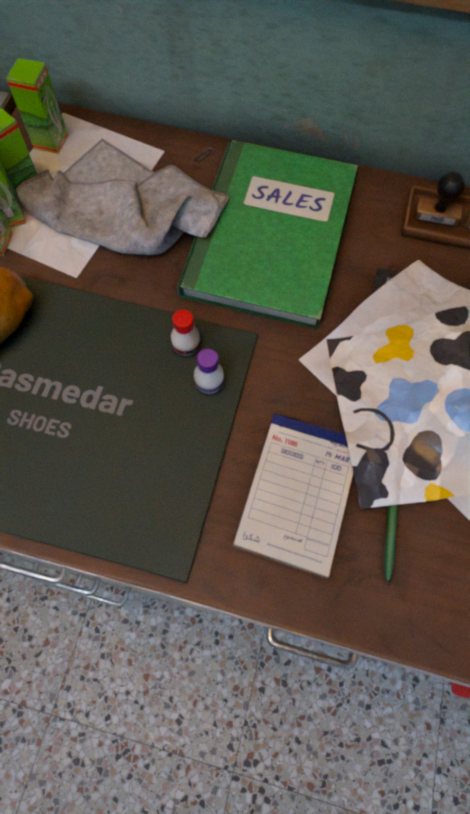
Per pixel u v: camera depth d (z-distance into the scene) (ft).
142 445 2.059
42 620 4.220
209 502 1.978
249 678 4.075
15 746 3.905
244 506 1.986
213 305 2.318
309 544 1.902
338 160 2.651
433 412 2.024
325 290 2.258
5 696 4.023
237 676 4.080
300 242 2.351
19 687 4.045
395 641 1.819
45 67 2.358
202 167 2.612
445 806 3.791
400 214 2.510
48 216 2.402
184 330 2.047
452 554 1.928
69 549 1.913
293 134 2.588
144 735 3.933
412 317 2.213
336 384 2.168
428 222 2.472
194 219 2.347
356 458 2.018
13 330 2.157
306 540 1.907
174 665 4.105
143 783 3.824
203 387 2.082
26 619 4.222
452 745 3.925
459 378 2.011
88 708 3.996
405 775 3.854
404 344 2.158
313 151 2.642
